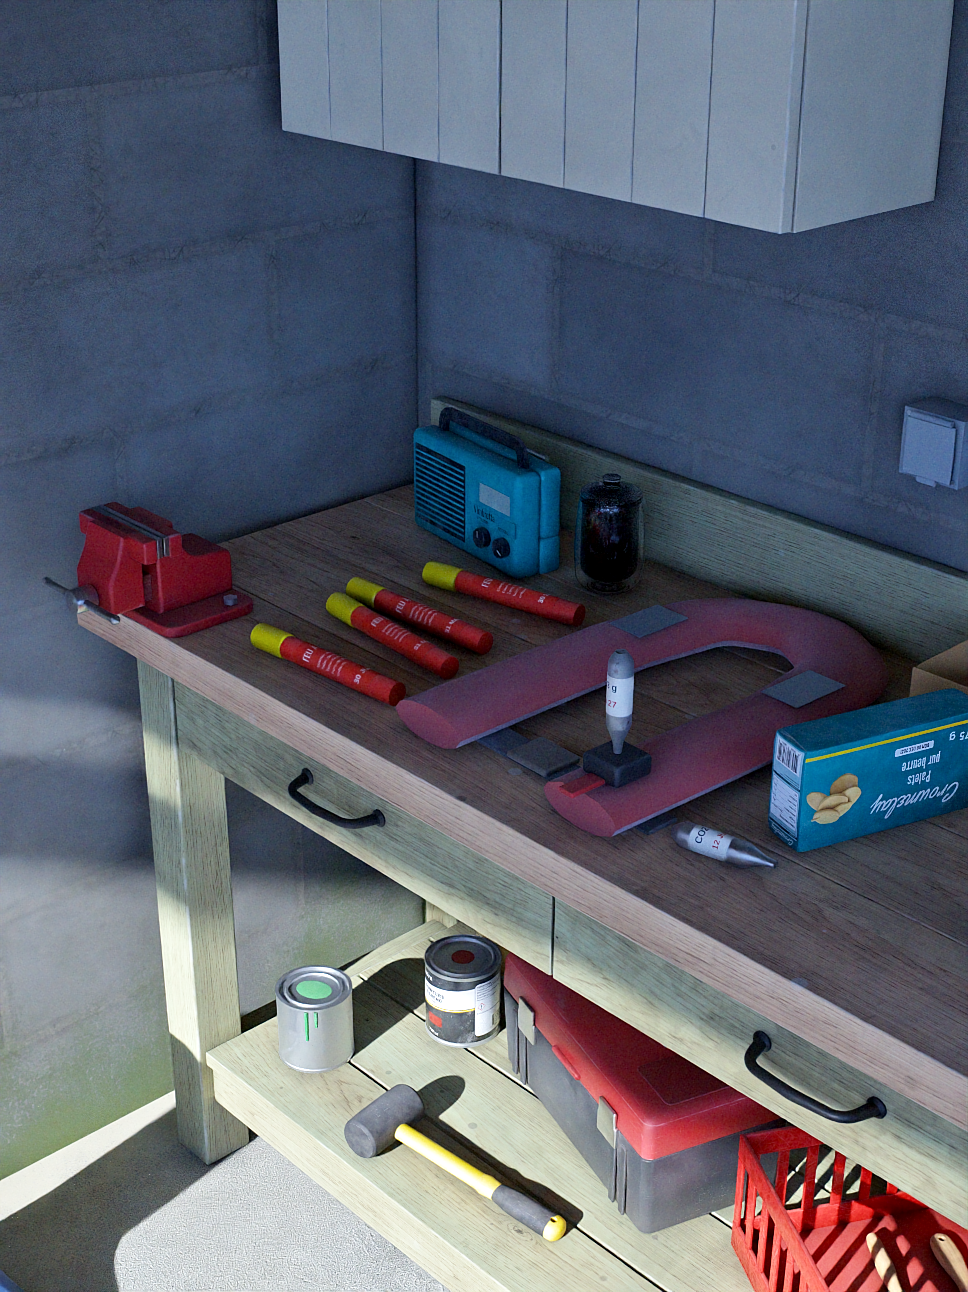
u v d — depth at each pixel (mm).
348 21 2154
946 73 1883
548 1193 2288
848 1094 1613
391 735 1948
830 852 1737
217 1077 2559
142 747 2522
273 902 2795
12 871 2435
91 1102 2664
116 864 2556
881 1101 1584
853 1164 2337
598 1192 2290
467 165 2076
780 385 2171
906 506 2087
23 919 2473
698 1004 1728
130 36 2165
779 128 1744
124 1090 2703
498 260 2467
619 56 1864
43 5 2077
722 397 2244
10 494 2251
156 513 2414
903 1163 1587
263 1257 2459
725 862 1717
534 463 2310
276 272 2424
